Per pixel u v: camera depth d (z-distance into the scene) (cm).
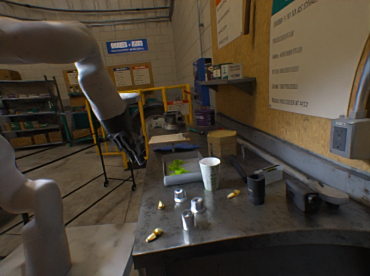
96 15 540.1
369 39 59.9
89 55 45.5
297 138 87.2
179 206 70.6
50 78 563.9
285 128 94.6
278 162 86.8
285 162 96.0
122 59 569.6
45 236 66.0
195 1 250.8
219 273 62.0
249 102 128.6
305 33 76.8
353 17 63.0
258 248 61.4
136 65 574.4
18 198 62.5
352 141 59.1
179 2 375.2
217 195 74.7
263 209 64.5
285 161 96.8
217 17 168.6
